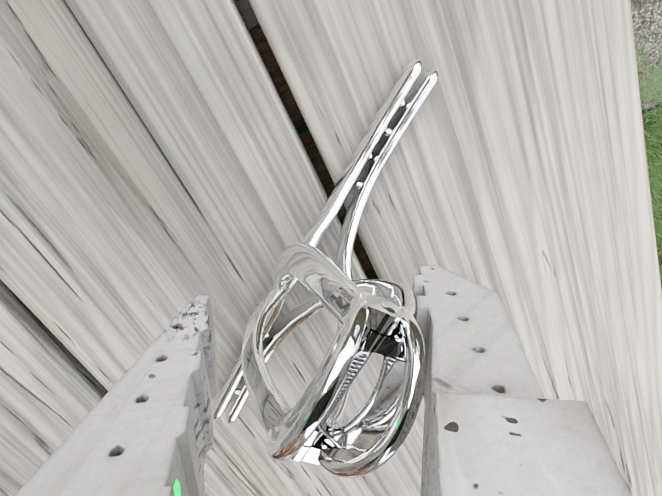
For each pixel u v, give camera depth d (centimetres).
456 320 9.1
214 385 9.8
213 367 9.7
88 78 10.3
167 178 11.5
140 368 8.1
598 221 14.1
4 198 11.1
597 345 16.3
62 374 13.4
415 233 13.2
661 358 17.1
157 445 6.6
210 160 11.5
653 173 109.3
